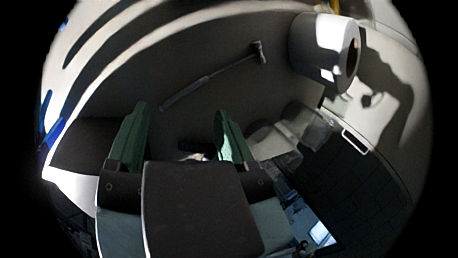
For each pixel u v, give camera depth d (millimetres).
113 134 102
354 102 286
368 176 559
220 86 184
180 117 183
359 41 111
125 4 50
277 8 133
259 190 61
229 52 157
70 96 58
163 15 89
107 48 73
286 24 157
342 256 445
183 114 183
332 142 927
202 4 100
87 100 86
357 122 284
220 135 122
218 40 140
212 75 160
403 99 98
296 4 133
